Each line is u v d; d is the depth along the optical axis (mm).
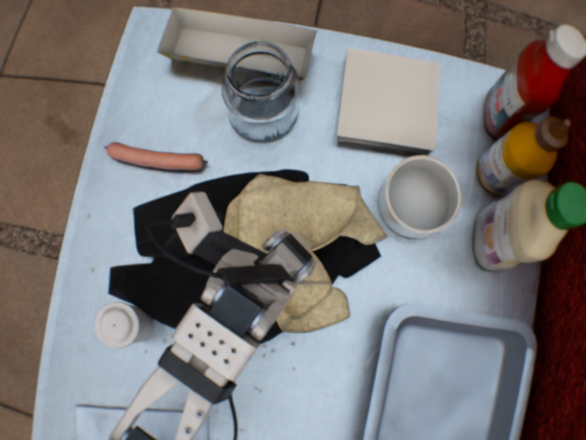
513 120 571
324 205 582
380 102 614
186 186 619
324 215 581
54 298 596
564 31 436
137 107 637
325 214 581
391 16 1601
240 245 414
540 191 455
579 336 492
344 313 584
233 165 624
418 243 608
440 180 613
